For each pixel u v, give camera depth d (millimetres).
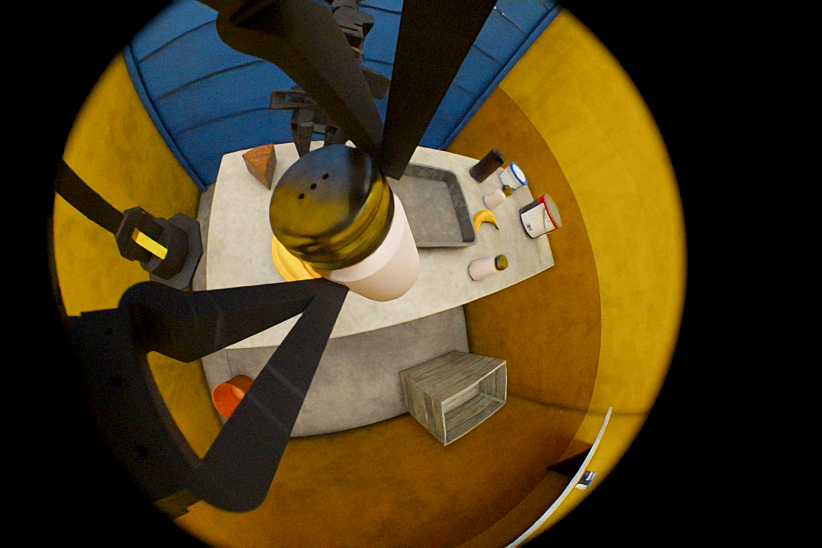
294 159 435
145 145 377
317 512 266
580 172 393
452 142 1219
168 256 246
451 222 492
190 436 407
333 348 1135
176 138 609
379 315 391
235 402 821
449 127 1125
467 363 979
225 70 403
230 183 380
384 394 1122
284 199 51
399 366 1196
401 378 1148
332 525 195
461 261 474
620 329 216
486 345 1155
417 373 1067
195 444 399
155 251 213
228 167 388
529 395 696
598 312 367
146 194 492
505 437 504
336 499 363
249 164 348
